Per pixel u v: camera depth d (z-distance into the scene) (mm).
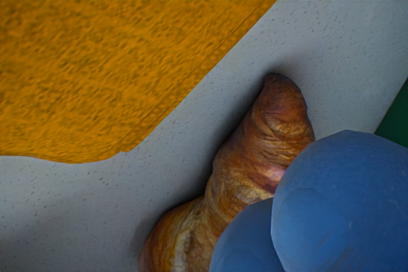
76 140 304
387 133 457
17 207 340
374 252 86
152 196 389
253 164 368
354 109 434
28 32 249
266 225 100
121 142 318
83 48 266
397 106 448
